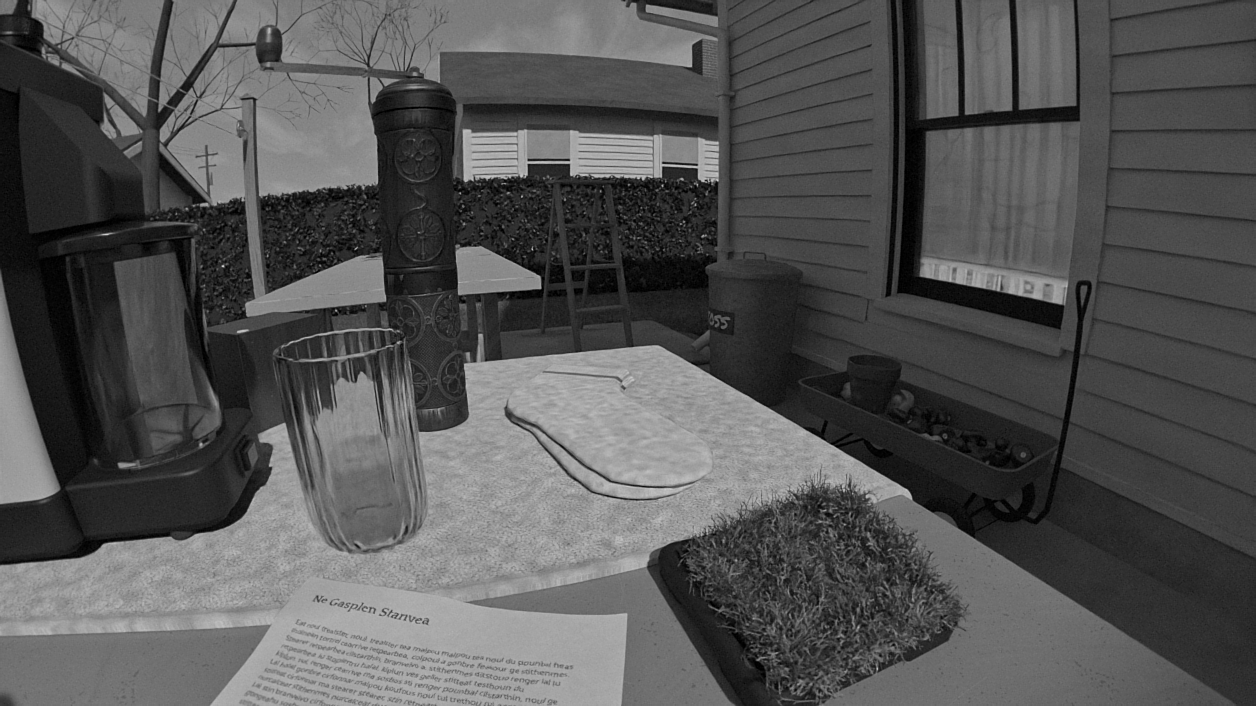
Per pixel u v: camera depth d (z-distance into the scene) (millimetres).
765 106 2685
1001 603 186
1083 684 135
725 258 3231
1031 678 144
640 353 593
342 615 186
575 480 308
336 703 146
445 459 332
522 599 211
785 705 142
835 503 236
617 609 206
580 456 315
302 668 159
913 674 159
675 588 206
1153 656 136
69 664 130
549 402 401
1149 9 845
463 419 393
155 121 5186
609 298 5802
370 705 148
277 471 304
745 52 2766
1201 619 840
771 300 2338
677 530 256
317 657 165
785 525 230
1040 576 1149
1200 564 901
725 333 2460
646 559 233
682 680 168
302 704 143
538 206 5687
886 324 2118
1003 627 173
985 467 1137
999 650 161
